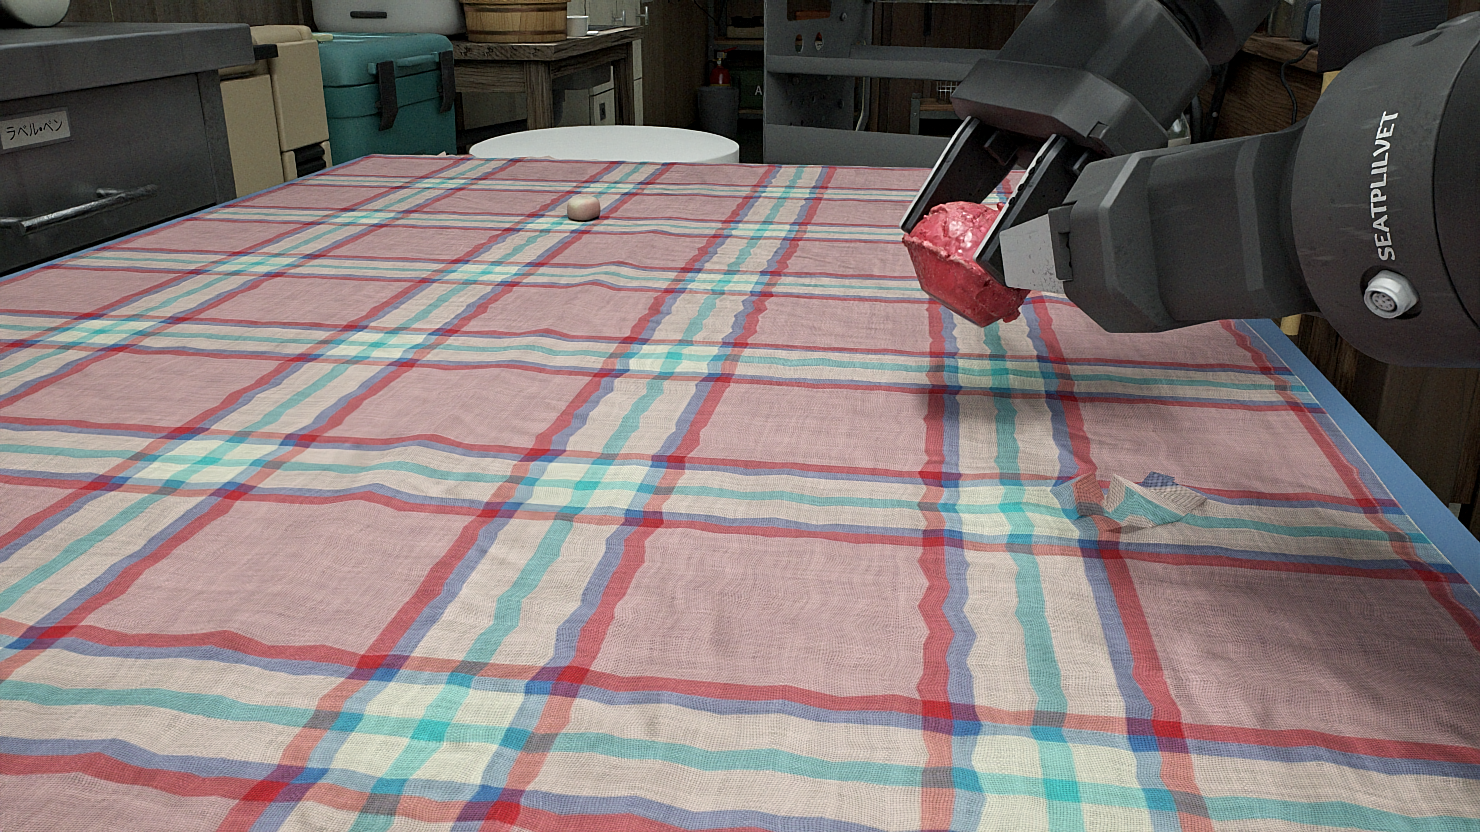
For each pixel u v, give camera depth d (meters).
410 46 2.200
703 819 0.297
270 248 0.892
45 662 0.364
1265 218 0.327
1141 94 0.489
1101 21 0.494
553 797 0.305
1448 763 0.318
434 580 0.412
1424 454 1.678
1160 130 0.478
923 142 2.103
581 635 0.378
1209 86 2.630
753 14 7.138
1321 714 0.339
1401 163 0.279
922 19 4.746
